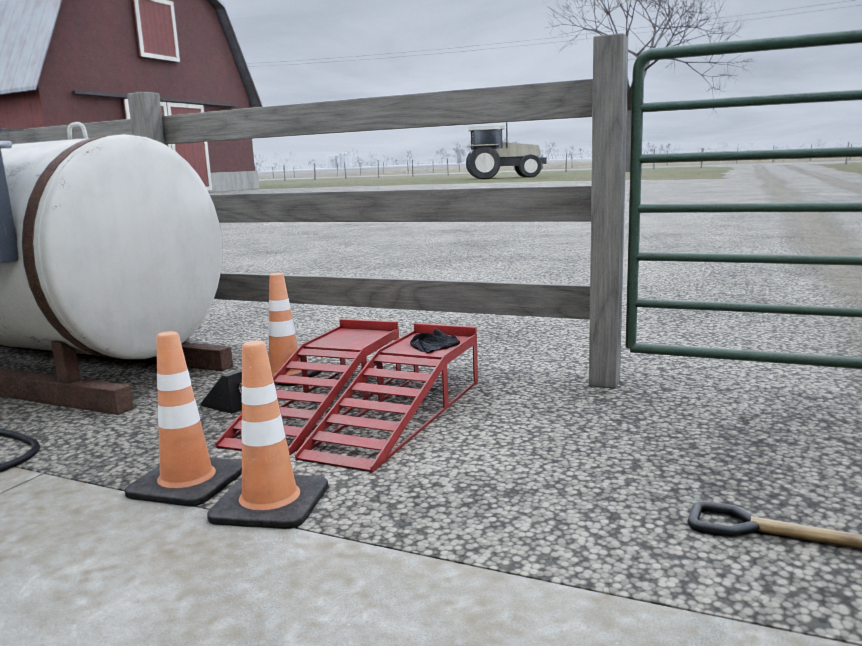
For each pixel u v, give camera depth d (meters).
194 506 1.905
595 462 2.074
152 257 2.817
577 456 2.121
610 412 2.474
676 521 1.720
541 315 2.893
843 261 2.331
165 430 1.953
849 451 2.072
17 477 2.121
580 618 1.371
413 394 2.365
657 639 1.301
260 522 1.766
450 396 2.712
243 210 3.389
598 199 2.577
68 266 2.467
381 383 2.669
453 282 3.021
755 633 1.304
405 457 2.164
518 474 2.015
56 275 2.453
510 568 1.551
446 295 3.049
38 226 2.438
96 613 1.443
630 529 1.692
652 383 2.769
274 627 1.380
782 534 1.619
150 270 2.812
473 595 1.459
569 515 1.772
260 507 1.821
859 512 1.721
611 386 2.726
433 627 1.363
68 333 2.605
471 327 2.810
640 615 1.372
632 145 2.520
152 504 1.917
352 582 1.522
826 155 2.281
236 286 3.518
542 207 2.783
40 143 2.809
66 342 2.705
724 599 1.409
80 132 3.710
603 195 2.567
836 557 1.536
